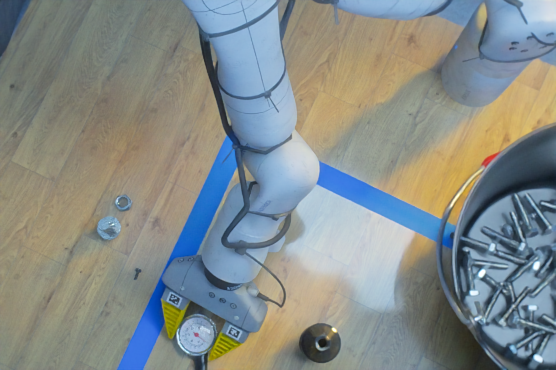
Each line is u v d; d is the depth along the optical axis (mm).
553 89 1317
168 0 1347
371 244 1286
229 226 1036
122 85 1328
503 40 1027
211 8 769
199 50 1334
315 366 1261
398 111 1316
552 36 1016
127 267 1287
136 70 1331
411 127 1312
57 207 1301
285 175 1002
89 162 1311
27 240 1295
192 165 1308
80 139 1316
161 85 1327
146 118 1320
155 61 1333
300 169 1003
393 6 892
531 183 1281
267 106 916
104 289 1282
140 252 1290
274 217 1049
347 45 1332
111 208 1300
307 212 1295
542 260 1275
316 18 1339
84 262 1289
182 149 1312
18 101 1326
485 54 1091
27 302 1281
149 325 1273
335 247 1286
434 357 1261
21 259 1291
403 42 1331
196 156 1310
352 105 1318
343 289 1277
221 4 769
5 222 1299
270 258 1285
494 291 1249
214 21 784
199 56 1333
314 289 1278
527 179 1259
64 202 1302
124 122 1319
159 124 1318
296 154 1006
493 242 1249
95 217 1298
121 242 1292
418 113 1315
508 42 1028
